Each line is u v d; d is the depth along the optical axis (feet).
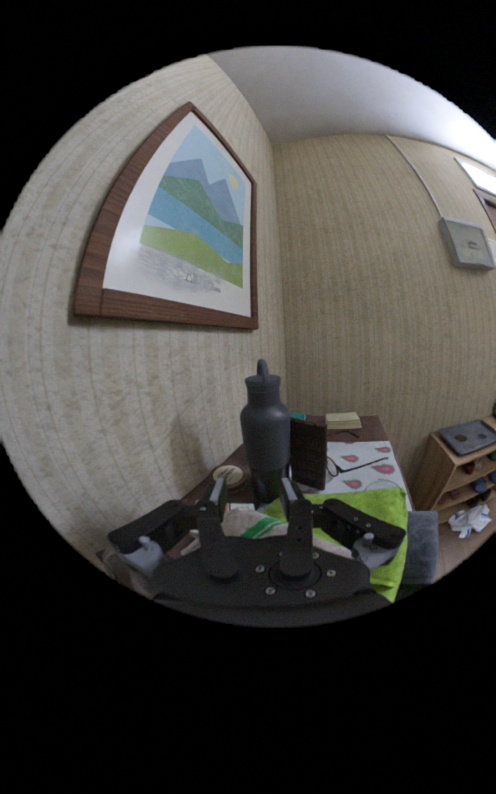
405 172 1.895
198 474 0.845
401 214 2.081
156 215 0.626
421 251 2.018
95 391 0.414
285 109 1.615
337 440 1.330
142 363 0.653
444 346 1.928
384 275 2.273
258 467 0.666
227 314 1.229
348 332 2.479
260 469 0.663
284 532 0.333
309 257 2.668
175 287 0.814
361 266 2.392
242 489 0.798
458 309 1.814
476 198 1.213
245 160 1.567
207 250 1.050
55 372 0.259
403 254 2.140
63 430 0.232
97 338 0.448
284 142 2.766
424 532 0.178
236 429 1.346
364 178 2.243
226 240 1.260
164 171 0.574
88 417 0.357
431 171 1.618
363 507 0.388
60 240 0.224
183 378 0.891
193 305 0.908
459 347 1.814
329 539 0.296
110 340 0.506
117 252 0.476
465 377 1.742
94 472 0.285
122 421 0.502
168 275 0.760
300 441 0.806
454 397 1.809
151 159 0.456
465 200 1.404
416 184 1.856
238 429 1.375
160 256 0.701
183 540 0.345
